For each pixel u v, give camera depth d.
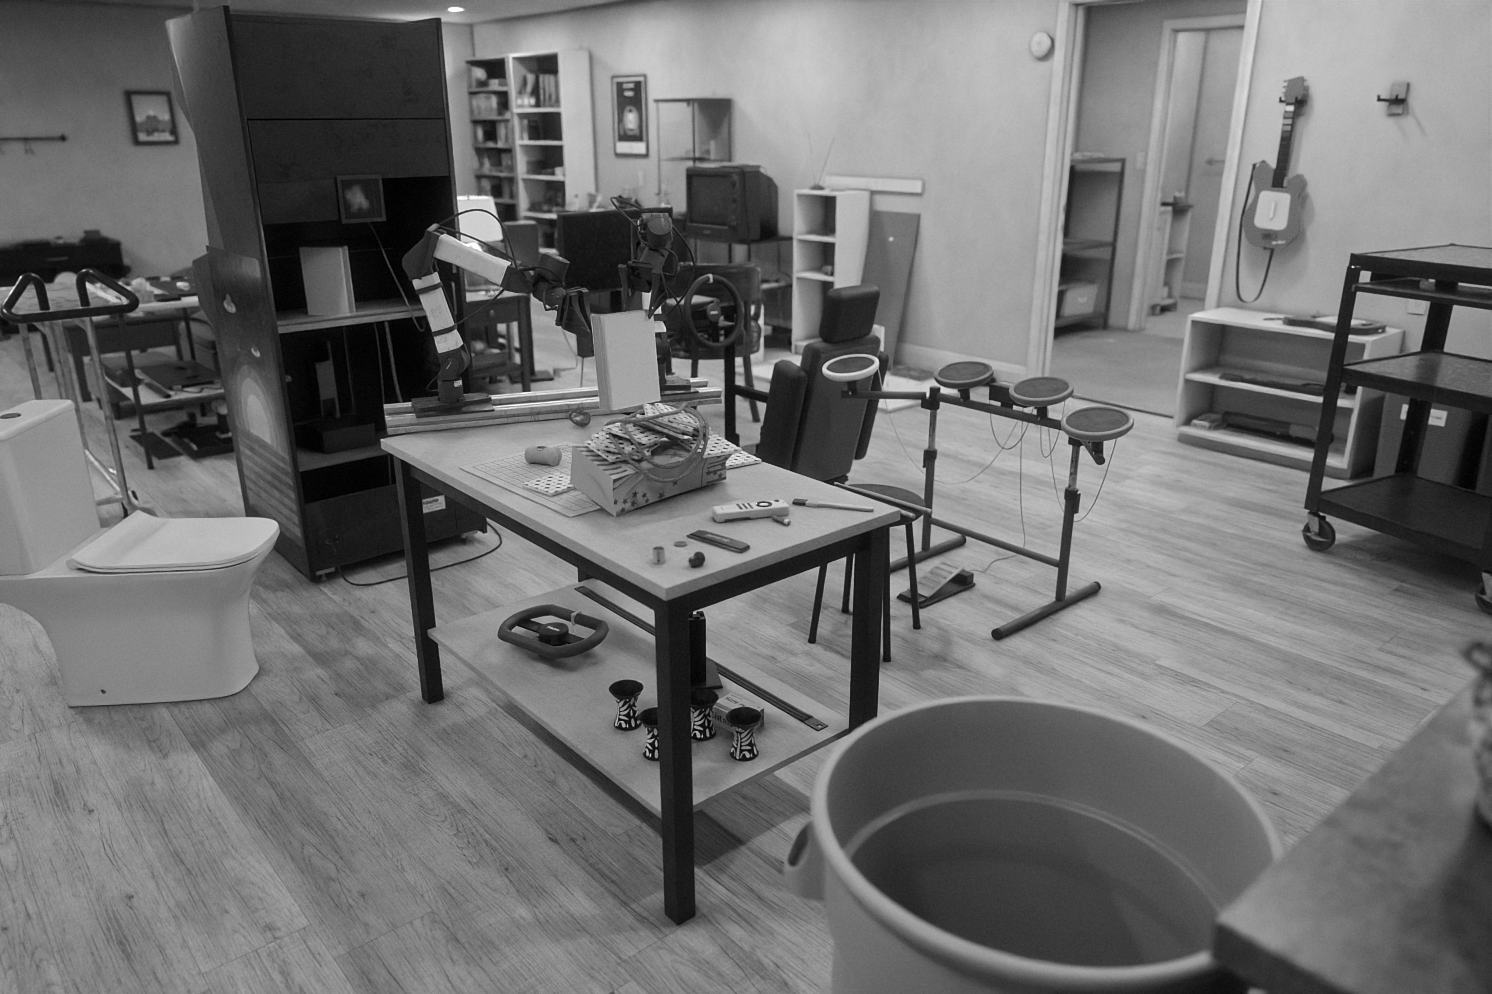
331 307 3.690
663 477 2.201
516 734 2.760
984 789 1.579
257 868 2.270
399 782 2.562
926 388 6.149
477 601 3.524
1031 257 5.969
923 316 6.654
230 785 2.554
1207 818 1.383
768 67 7.198
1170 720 2.808
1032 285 6.004
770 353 7.224
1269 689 2.957
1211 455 5.000
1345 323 3.645
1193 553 3.880
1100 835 1.522
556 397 2.965
